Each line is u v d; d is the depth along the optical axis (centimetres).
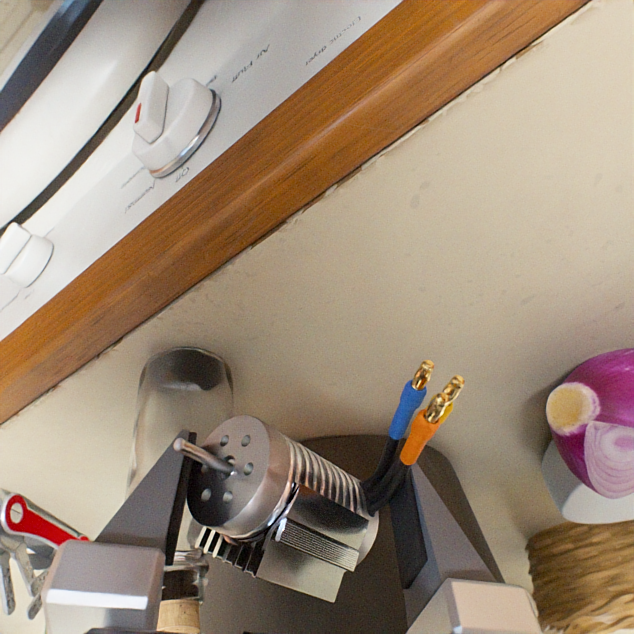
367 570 23.7
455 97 14.9
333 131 15.1
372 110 14.7
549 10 13.1
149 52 38.9
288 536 12.2
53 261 32.6
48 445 26.6
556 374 26.8
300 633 22.5
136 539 10.7
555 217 18.5
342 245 18.4
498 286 21.1
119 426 26.0
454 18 13.5
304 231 17.8
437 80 14.2
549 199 17.9
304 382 24.8
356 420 28.2
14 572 40.6
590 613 41.7
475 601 10.9
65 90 38.2
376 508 14.7
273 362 23.3
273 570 12.3
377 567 23.7
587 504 31.2
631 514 33.5
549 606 44.4
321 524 13.1
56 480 29.6
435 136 15.5
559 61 14.2
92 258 28.5
